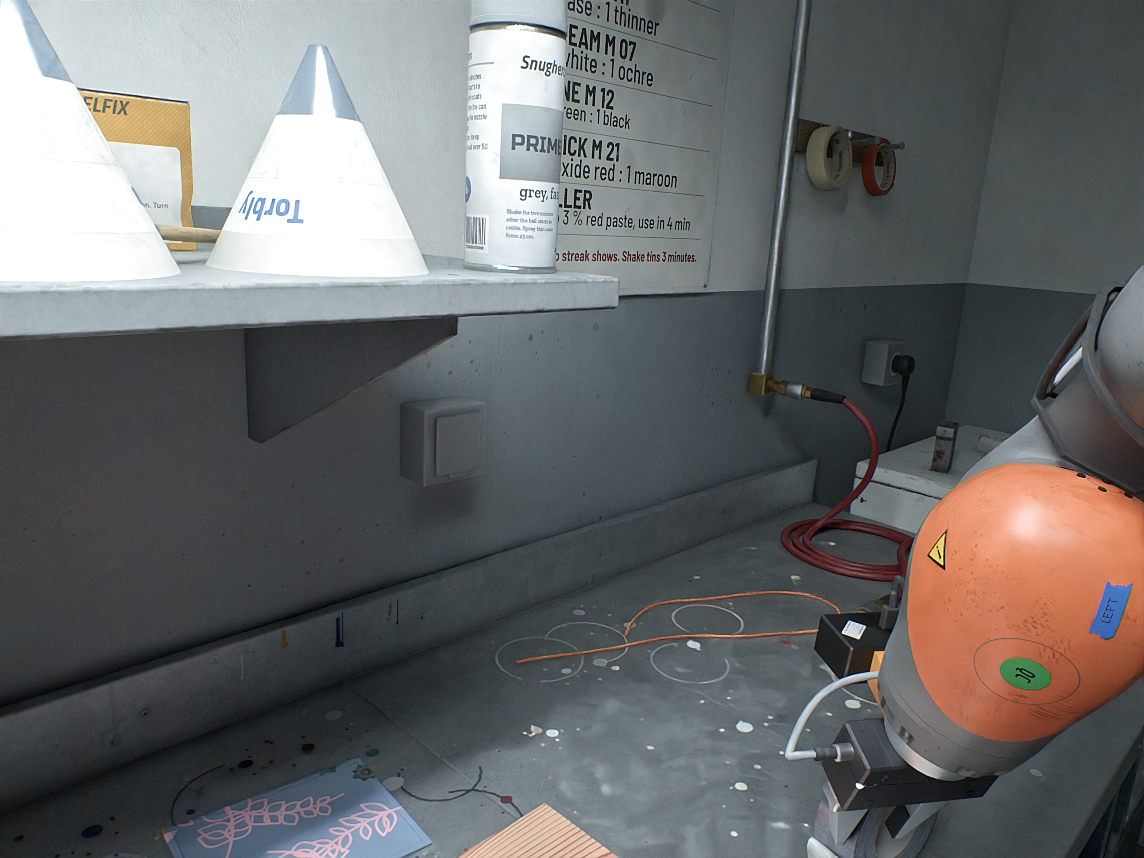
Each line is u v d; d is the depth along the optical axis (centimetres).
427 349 58.2
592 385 113.9
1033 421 51.1
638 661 98.7
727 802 75.5
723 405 137.5
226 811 70.4
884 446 186.2
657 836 70.8
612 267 110.6
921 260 179.5
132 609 76.4
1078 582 40.0
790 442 155.9
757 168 130.3
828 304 155.1
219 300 39.1
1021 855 71.0
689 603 114.6
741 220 130.2
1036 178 187.0
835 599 118.4
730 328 134.3
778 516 151.3
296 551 87.1
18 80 36.4
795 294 146.1
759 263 136.2
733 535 140.7
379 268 47.2
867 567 128.2
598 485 119.3
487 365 100.1
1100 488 42.2
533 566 108.8
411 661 95.9
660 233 116.0
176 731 78.6
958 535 44.5
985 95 184.9
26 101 36.4
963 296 200.3
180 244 59.0
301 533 87.0
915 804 61.4
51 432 68.7
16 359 65.8
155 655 78.8
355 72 80.6
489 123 53.8
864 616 64.2
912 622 48.8
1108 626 40.0
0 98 36.0
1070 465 49.9
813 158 134.4
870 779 54.5
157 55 68.3
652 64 107.9
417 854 67.3
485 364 99.8
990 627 42.9
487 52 53.0
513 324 101.6
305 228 45.8
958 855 70.6
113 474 72.8
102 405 71.0
